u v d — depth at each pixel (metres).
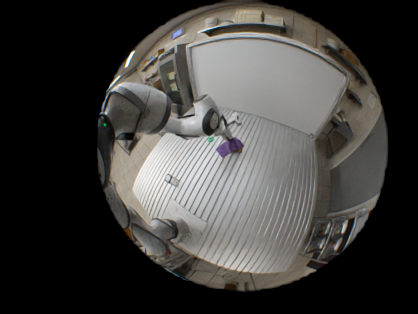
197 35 0.763
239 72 0.650
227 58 0.561
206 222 0.398
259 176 0.596
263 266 0.204
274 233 0.374
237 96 0.855
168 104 0.160
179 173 0.565
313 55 0.293
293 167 0.637
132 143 1.481
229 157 0.666
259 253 0.287
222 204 0.491
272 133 0.821
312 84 0.485
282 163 0.655
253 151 0.719
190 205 0.452
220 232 0.375
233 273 0.349
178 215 0.389
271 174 0.610
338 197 0.824
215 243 0.324
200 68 0.685
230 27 0.626
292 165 0.647
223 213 0.450
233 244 0.331
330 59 0.215
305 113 0.707
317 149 1.662
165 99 0.148
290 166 0.642
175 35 0.556
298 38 0.523
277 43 0.344
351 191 0.578
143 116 0.103
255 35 0.316
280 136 0.807
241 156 0.676
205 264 0.423
